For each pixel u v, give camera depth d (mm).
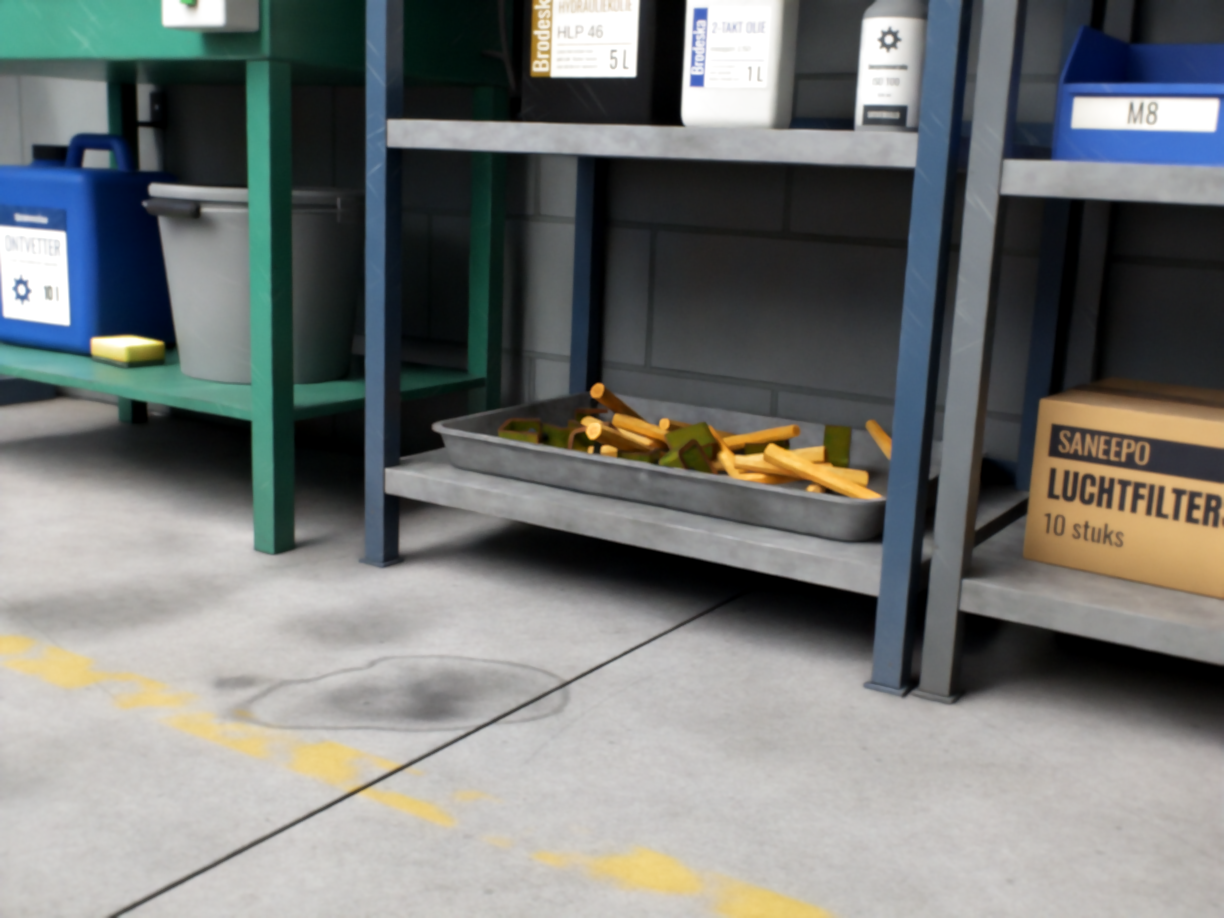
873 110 1413
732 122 1486
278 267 1608
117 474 2045
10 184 2009
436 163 2086
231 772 1085
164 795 1042
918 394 1252
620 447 1588
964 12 1184
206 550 1680
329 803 1043
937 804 1083
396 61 1534
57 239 1977
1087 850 1018
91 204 1952
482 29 1853
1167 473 1255
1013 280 1650
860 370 1773
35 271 2011
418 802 1048
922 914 920
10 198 2014
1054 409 1308
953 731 1227
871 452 1712
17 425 2364
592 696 1272
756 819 1045
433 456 1698
